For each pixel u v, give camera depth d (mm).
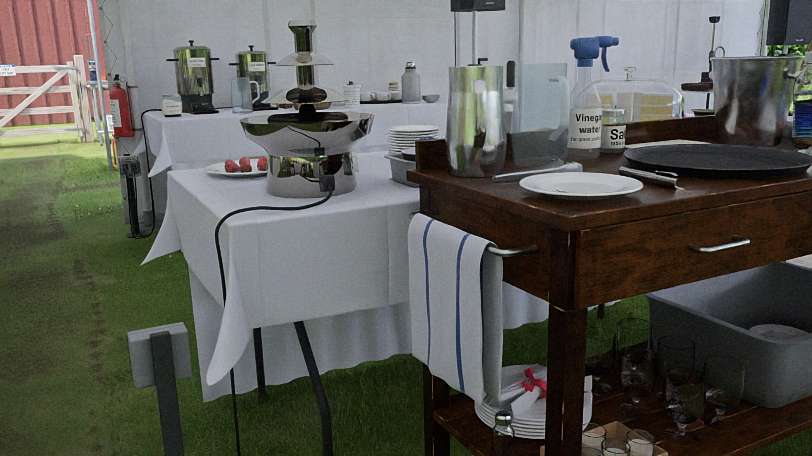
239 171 1919
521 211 1108
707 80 5443
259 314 1441
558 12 5838
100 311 3066
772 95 1612
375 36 5132
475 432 1451
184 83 4182
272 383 2296
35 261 3870
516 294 2689
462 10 4743
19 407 2226
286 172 1572
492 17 5551
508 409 1421
